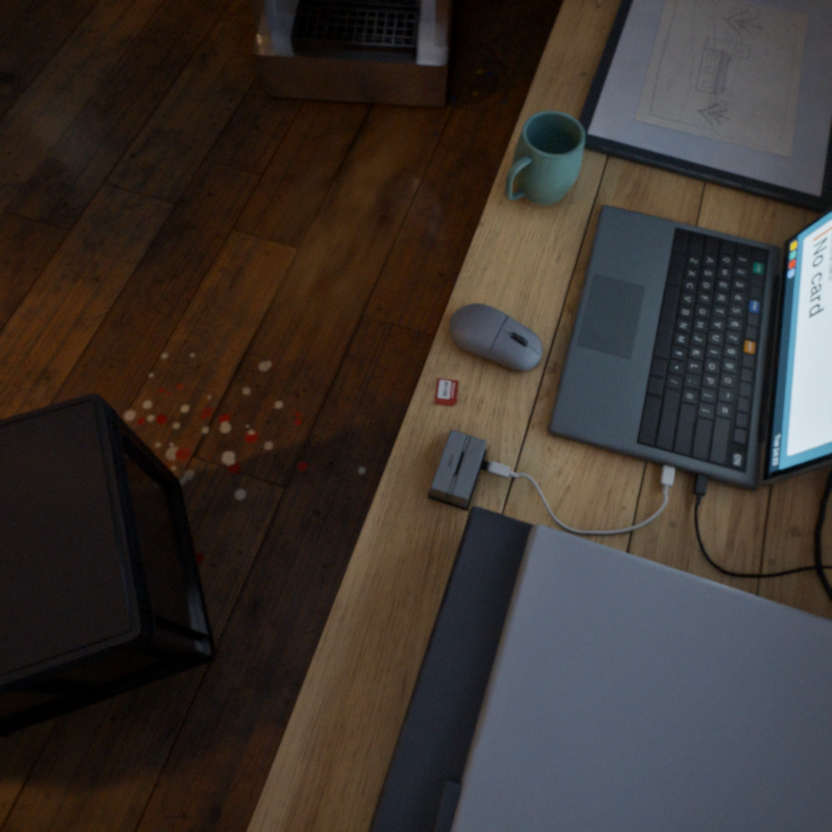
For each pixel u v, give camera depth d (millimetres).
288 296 1702
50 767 1263
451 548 702
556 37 1027
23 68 2018
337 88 1888
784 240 875
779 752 537
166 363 1618
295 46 1753
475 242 866
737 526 717
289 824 599
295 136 1925
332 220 1803
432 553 700
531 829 513
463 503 705
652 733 541
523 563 598
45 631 962
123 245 1758
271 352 1635
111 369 1609
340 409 1575
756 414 754
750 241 853
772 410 738
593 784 526
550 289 838
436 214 1817
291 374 1611
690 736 541
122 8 2136
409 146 1916
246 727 1296
